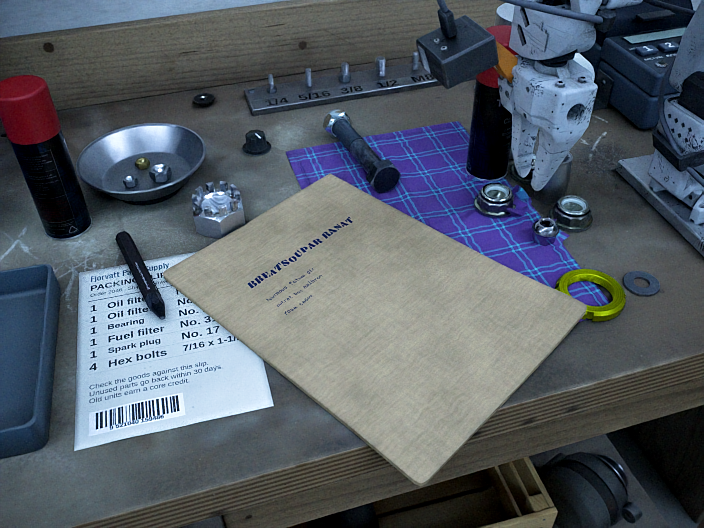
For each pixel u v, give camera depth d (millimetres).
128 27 801
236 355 544
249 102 832
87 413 504
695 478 1351
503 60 495
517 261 620
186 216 679
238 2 841
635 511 1113
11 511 448
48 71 805
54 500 453
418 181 714
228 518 536
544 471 1236
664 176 625
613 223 661
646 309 576
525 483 1081
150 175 698
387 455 471
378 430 485
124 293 598
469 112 822
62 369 536
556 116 484
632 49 778
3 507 450
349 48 900
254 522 551
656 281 596
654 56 764
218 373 531
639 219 665
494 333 549
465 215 671
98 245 647
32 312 579
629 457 1498
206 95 846
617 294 574
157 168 703
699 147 580
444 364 528
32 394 515
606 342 549
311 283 597
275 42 865
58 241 653
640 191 691
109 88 839
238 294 589
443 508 1210
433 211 676
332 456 478
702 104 571
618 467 1175
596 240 643
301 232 649
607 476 1127
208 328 566
